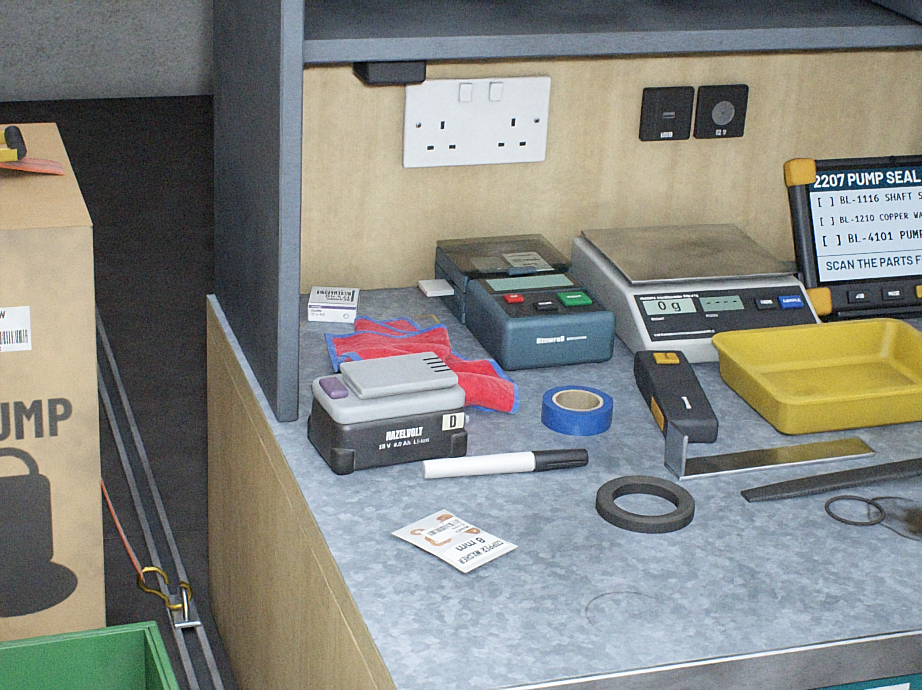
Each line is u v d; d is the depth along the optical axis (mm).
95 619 1633
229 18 1535
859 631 1218
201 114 3531
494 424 1489
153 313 2578
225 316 1675
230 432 1651
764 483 1415
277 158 1388
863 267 1738
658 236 1756
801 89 1815
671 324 1613
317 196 1699
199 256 2802
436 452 1418
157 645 1426
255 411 1522
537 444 1458
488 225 1767
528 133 1730
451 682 1136
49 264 1485
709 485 1407
